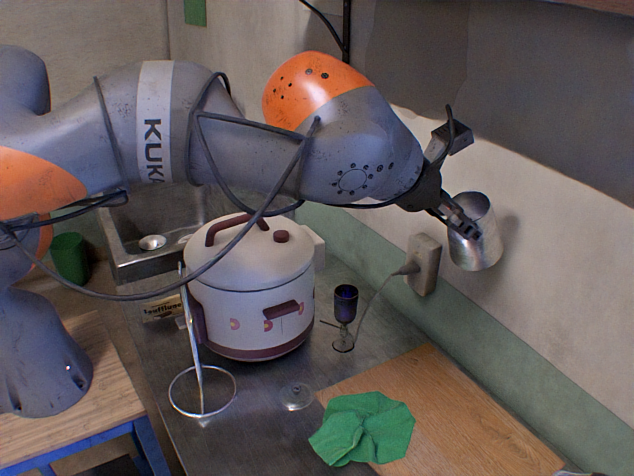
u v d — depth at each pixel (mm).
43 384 850
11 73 425
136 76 440
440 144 605
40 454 791
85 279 2599
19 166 403
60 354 884
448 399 889
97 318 1157
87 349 1054
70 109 425
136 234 1979
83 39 2208
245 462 771
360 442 799
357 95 477
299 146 452
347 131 456
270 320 911
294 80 487
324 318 1119
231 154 458
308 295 966
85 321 1144
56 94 2266
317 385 935
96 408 900
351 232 1254
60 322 913
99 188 472
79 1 2099
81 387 943
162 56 2478
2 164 396
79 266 2530
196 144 454
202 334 951
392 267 1126
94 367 1004
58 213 2561
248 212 442
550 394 762
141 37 2367
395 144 526
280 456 784
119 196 493
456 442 796
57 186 432
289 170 434
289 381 944
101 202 486
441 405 876
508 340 837
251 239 938
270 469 760
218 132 449
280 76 500
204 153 430
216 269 872
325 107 471
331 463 747
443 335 1012
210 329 942
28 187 414
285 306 895
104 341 1083
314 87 476
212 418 856
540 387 782
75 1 2088
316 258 1020
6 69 423
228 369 971
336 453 767
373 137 462
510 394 858
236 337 924
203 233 964
